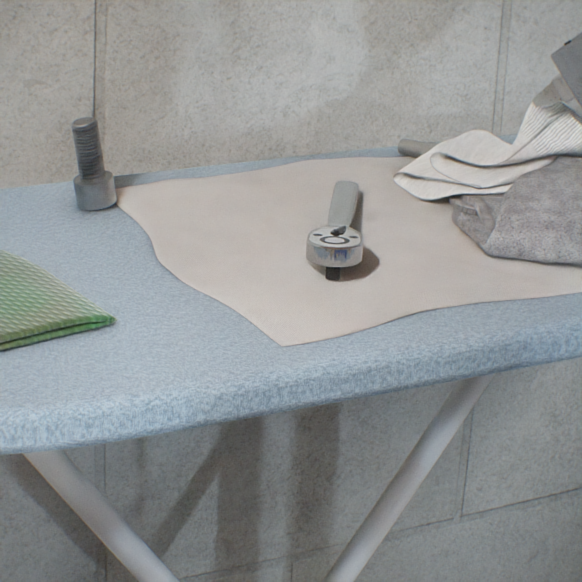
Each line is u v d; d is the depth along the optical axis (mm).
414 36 1452
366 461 1615
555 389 1694
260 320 1000
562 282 1081
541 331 1013
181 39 1352
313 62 1417
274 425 1547
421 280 1074
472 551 1730
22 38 1288
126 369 928
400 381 973
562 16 1517
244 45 1380
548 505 1756
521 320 1020
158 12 1333
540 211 1111
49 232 1129
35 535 1473
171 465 1511
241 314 1009
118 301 1020
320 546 1631
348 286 1059
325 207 1201
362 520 1642
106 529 1102
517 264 1110
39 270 1046
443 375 987
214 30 1362
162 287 1044
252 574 1605
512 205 1118
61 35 1302
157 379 918
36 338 953
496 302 1046
